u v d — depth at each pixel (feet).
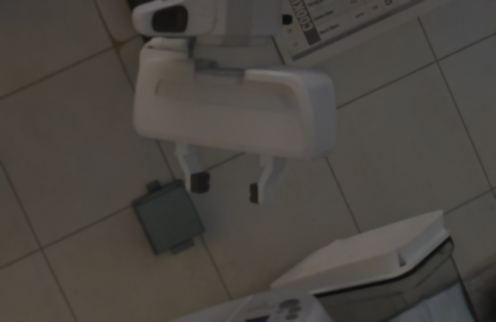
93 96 4.798
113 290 4.804
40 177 4.720
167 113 3.319
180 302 4.893
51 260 4.725
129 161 4.840
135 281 4.835
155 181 4.791
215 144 3.252
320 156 3.157
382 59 5.200
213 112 3.245
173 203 4.725
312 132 3.099
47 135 4.734
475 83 5.335
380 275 3.830
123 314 4.814
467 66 5.325
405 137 5.225
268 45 5.040
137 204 4.706
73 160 4.766
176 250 4.730
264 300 3.579
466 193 5.310
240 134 3.208
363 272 3.864
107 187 4.808
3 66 4.682
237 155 4.990
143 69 3.349
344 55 5.145
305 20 5.081
